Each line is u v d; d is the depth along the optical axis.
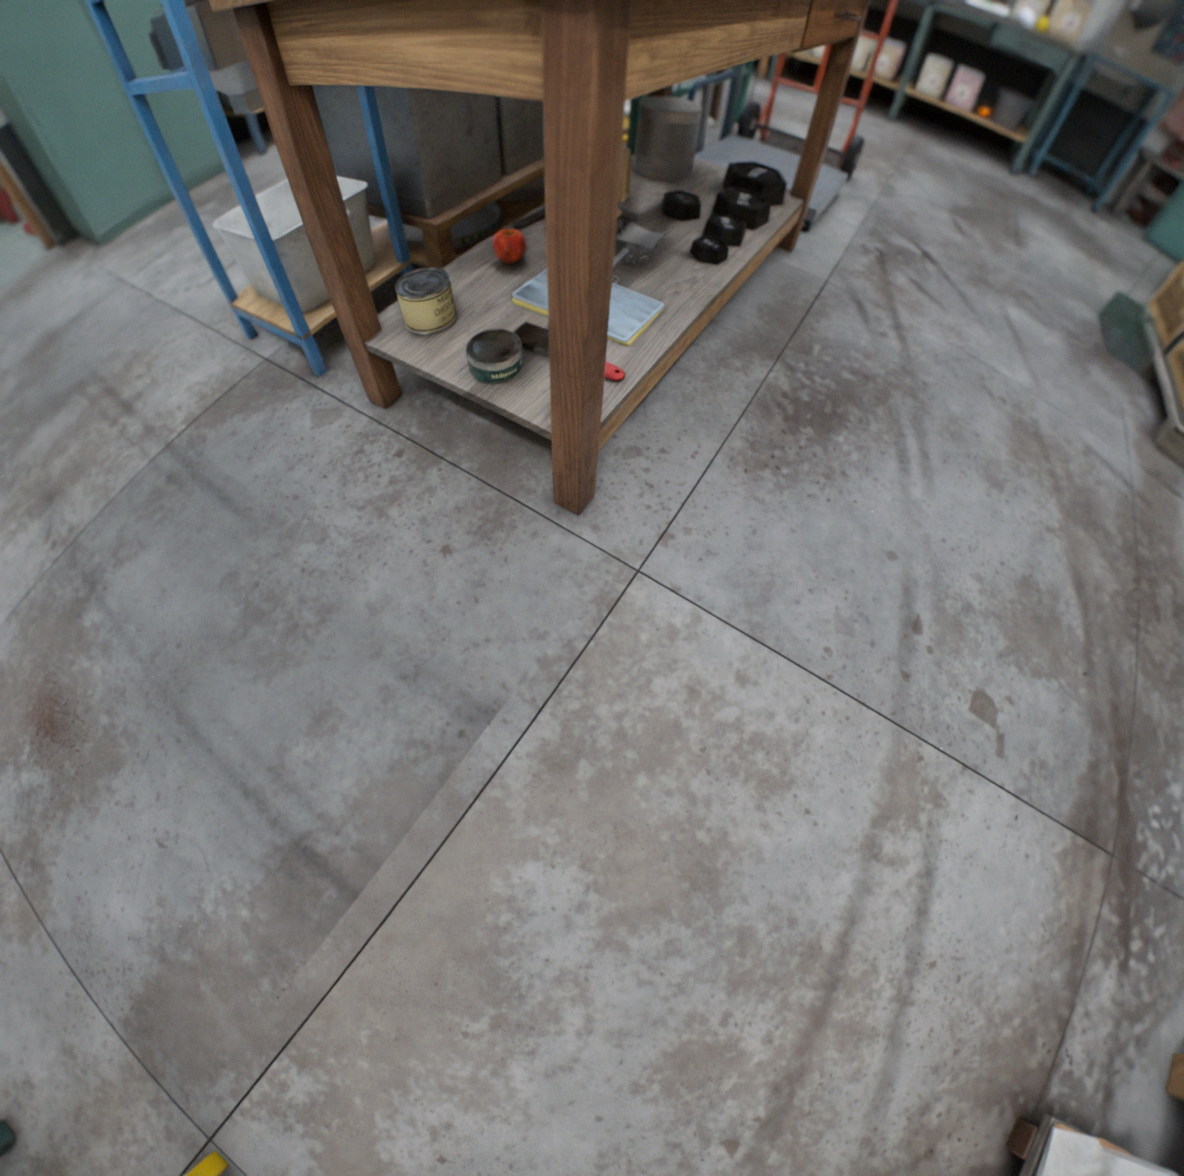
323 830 0.686
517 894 0.653
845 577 0.887
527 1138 0.483
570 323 0.591
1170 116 1.614
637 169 1.291
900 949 0.591
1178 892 0.560
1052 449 1.062
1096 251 1.768
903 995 0.556
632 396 0.878
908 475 1.003
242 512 0.953
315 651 0.821
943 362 1.196
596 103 0.362
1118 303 1.303
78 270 1.553
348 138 0.974
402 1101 0.502
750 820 0.699
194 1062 0.497
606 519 0.943
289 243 0.900
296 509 0.955
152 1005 0.530
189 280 1.402
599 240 0.497
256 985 0.567
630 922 0.634
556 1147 0.476
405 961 0.602
